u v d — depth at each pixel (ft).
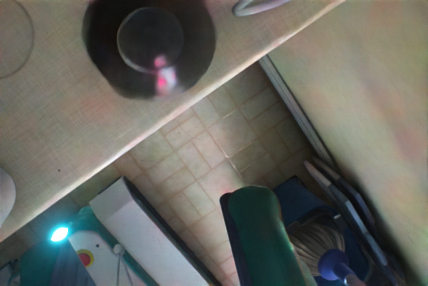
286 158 4.401
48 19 1.001
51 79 1.033
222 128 4.251
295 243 3.626
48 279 0.341
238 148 4.316
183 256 3.928
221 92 4.173
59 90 1.041
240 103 4.219
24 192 1.085
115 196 3.810
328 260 3.227
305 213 3.631
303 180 4.478
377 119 2.152
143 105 1.075
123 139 1.088
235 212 0.353
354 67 1.994
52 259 0.357
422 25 1.211
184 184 4.330
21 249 4.273
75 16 1.008
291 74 3.401
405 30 1.327
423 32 1.230
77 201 4.234
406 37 1.350
